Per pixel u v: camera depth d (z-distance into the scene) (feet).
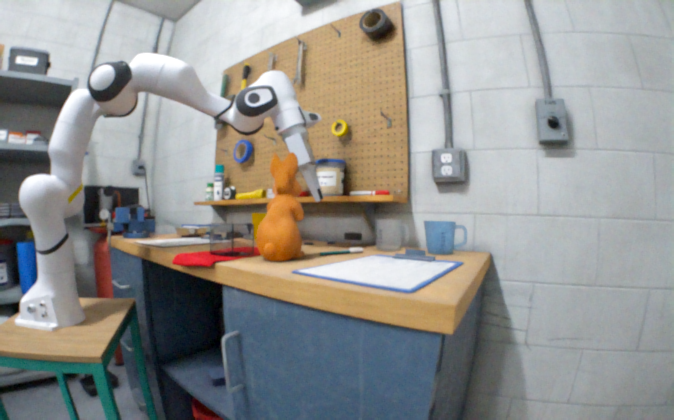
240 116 2.379
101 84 1.683
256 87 2.316
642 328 1.820
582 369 2.176
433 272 1.704
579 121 2.201
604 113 2.032
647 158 1.797
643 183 1.846
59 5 3.826
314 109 3.882
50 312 1.692
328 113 3.758
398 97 3.218
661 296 1.713
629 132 1.892
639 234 1.891
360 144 3.514
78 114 1.777
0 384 2.568
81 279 5.358
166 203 6.471
